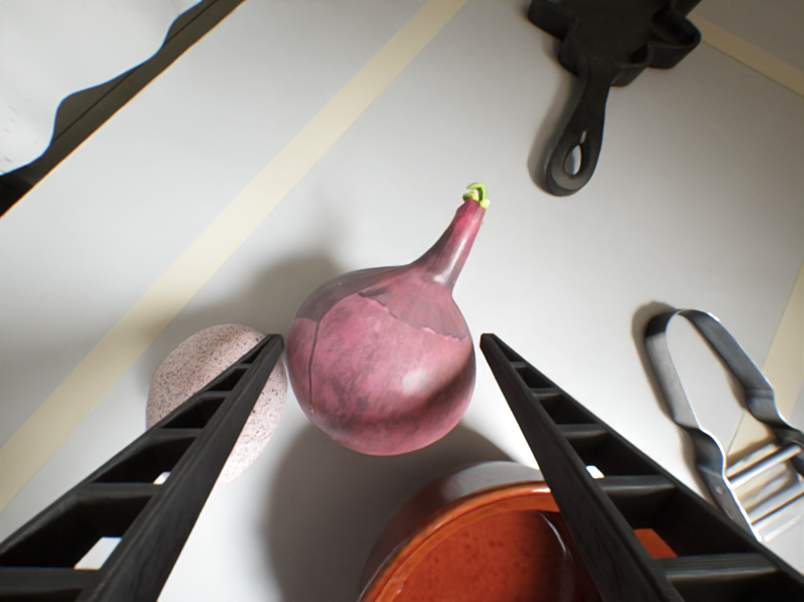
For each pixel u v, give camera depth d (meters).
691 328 0.190
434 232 0.201
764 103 0.233
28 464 0.163
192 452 0.059
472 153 0.215
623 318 0.191
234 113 0.218
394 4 0.245
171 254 0.193
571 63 0.228
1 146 0.189
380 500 0.164
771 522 0.166
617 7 0.245
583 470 0.056
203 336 0.133
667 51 0.222
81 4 0.184
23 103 0.193
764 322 0.193
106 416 0.170
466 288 0.193
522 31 0.242
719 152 0.221
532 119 0.223
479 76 0.231
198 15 1.148
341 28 0.238
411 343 0.089
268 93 0.222
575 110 0.203
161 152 0.209
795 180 0.218
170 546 0.051
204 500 0.061
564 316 0.190
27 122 0.195
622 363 0.184
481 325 0.187
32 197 0.199
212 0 1.163
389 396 0.086
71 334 0.180
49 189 0.201
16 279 0.186
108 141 0.210
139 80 1.070
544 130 0.221
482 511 0.101
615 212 0.208
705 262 0.201
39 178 0.442
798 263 0.203
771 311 0.194
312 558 0.157
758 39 0.249
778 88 0.237
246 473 0.166
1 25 0.173
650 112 0.228
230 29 0.235
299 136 0.214
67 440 0.167
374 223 0.201
